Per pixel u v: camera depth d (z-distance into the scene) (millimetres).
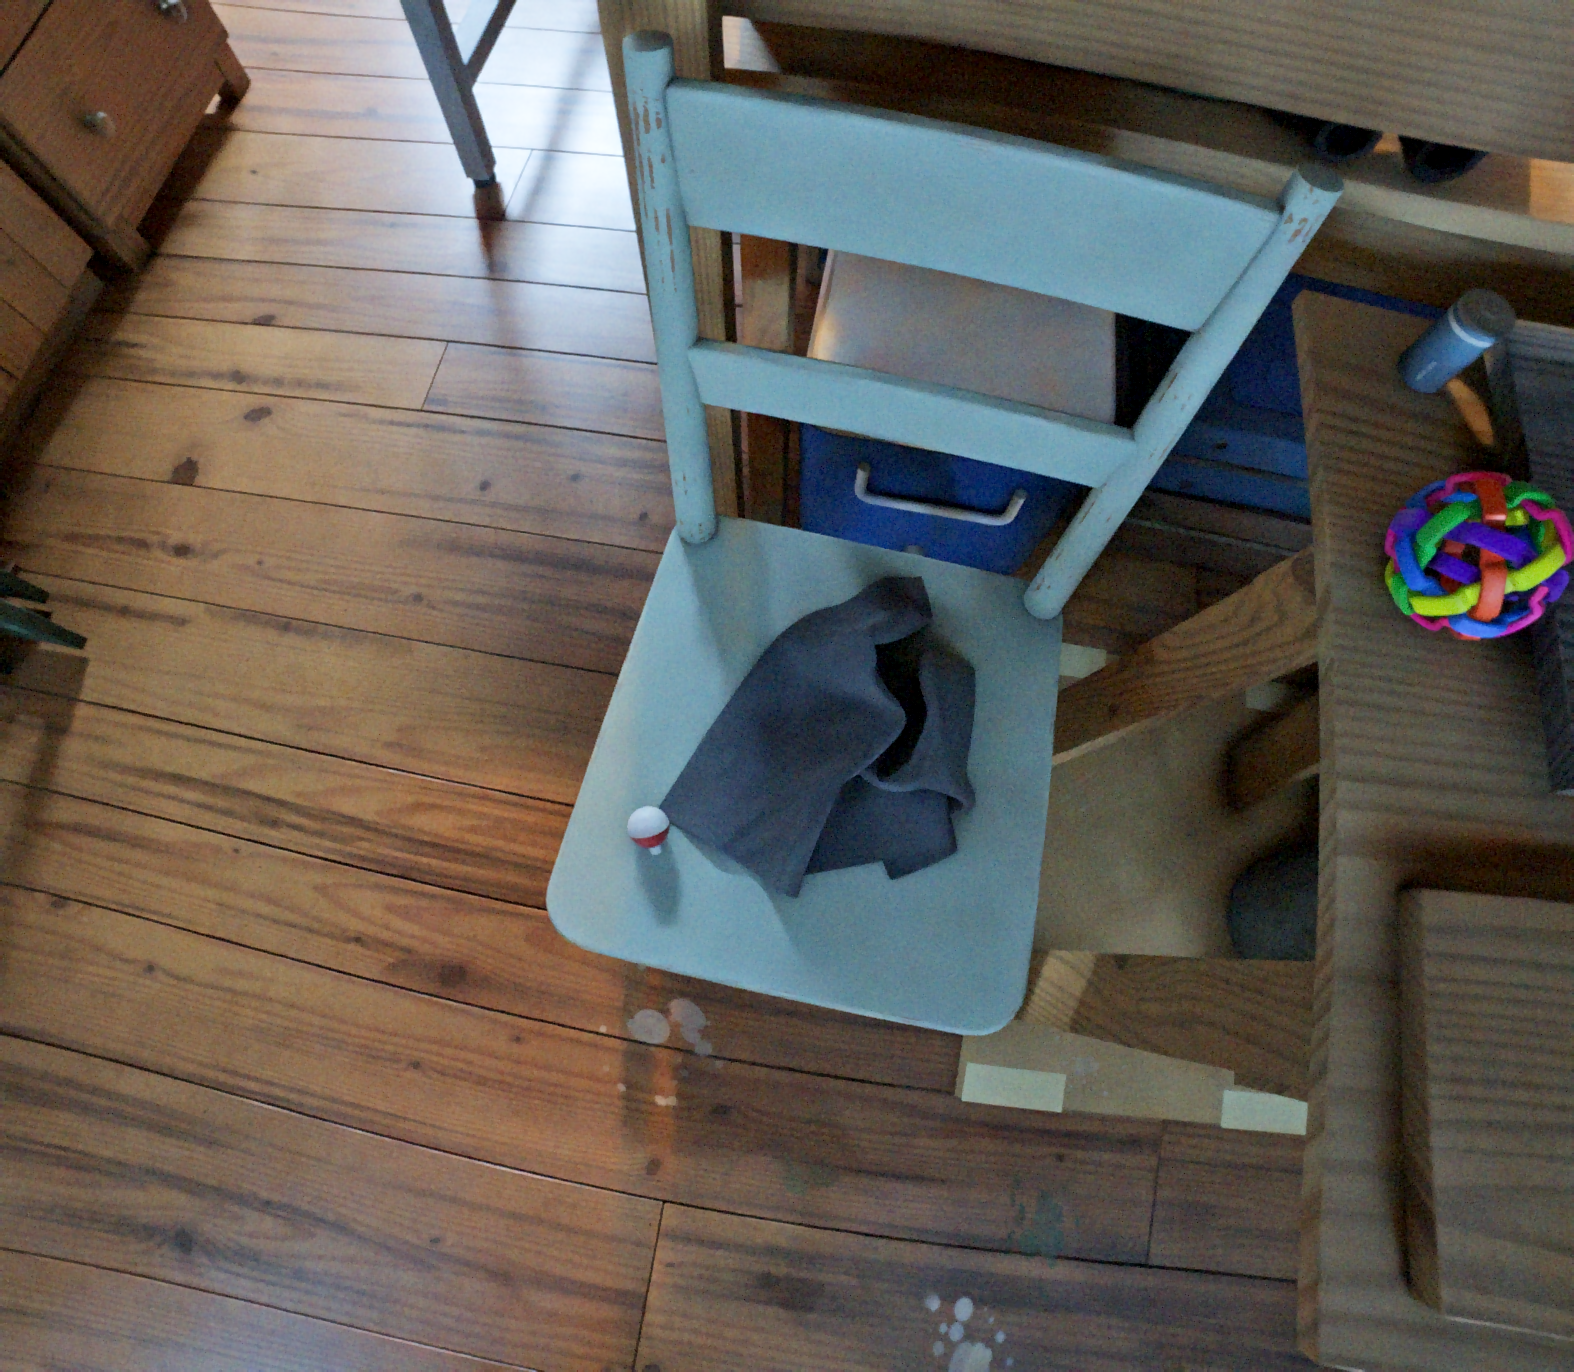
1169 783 1133
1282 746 968
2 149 1143
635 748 678
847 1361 912
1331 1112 361
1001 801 670
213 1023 1011
